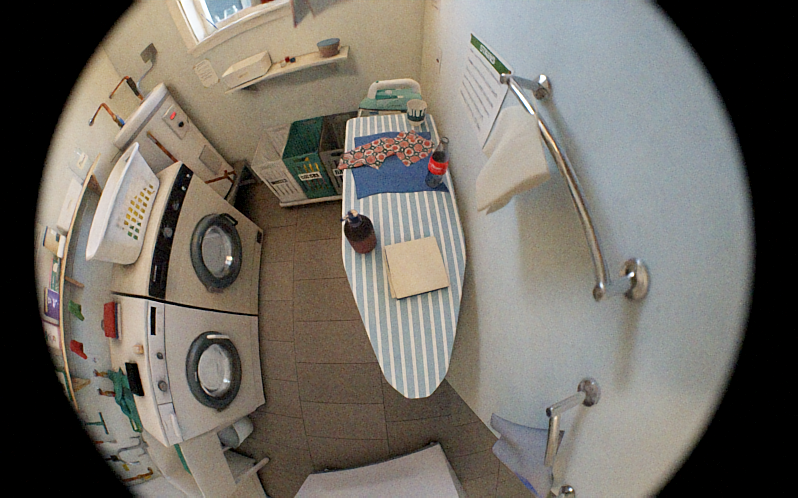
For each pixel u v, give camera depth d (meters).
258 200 1.738
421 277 0.608
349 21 0.681
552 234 0.292
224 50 0.607
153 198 0.623
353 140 0.799
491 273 0.542
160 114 0.559
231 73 0.673
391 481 0.756
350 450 1.114
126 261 0.481
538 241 0.333
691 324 0.052
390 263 0.622
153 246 0.565
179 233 0.740
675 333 0.071
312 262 1.555
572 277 0.249
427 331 0.582
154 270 0.562
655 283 0.108
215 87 0.811
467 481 0.985
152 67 0.366
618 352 0.147
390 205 0.703
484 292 0.594
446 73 0.635
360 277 0.631
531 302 0.360
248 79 0.757
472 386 0.683
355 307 1.455
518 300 0.408
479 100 0.451
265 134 1.271
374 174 0.742
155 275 0.566
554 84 0.203
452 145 0.742
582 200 0.157
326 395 1.257
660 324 0.094
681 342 0.060
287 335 1.387
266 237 1.623
